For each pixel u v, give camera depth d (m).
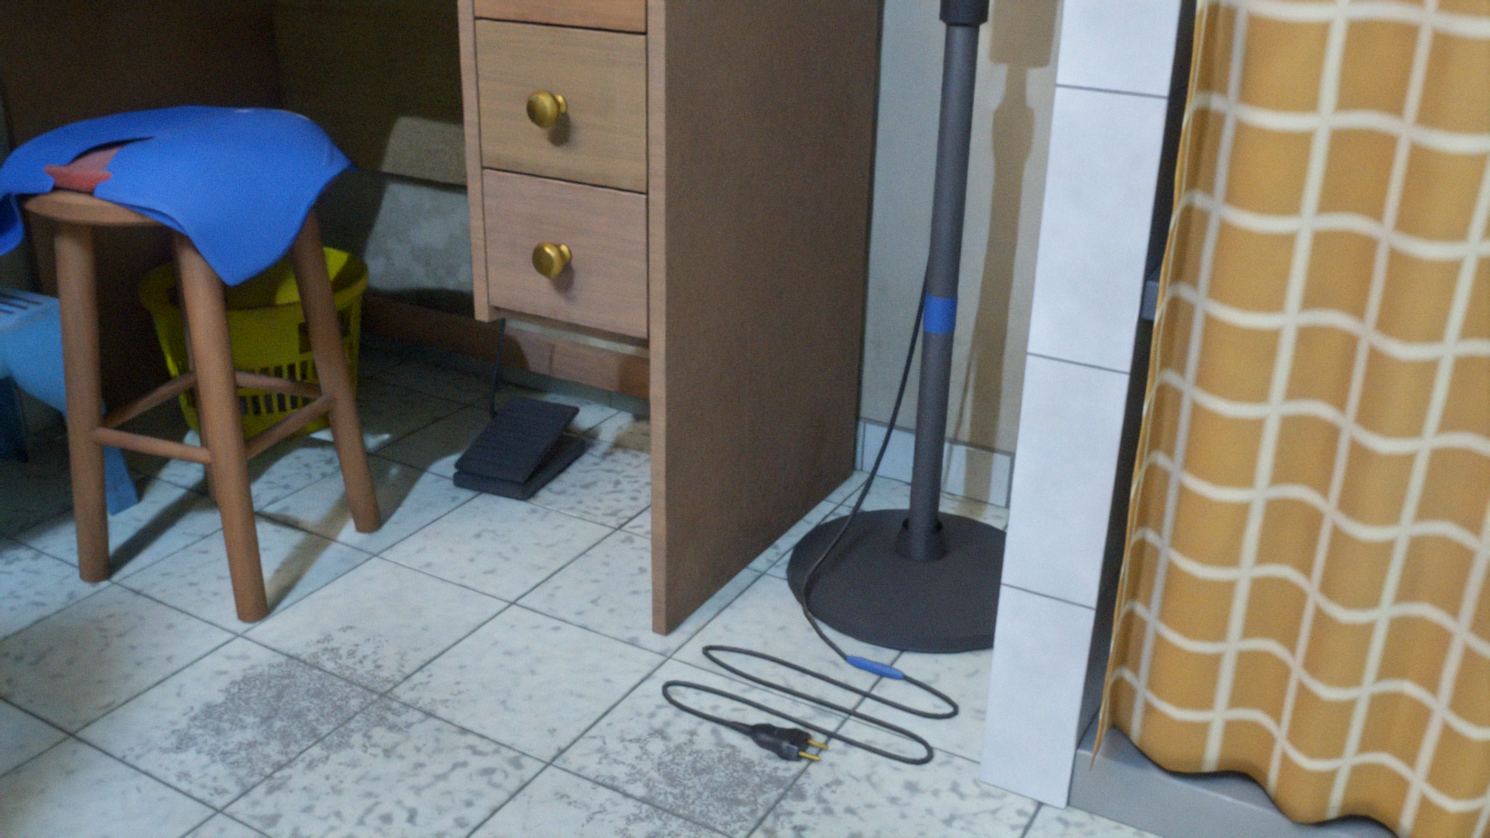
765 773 1.170
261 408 1.748
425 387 1.969
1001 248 1.545
